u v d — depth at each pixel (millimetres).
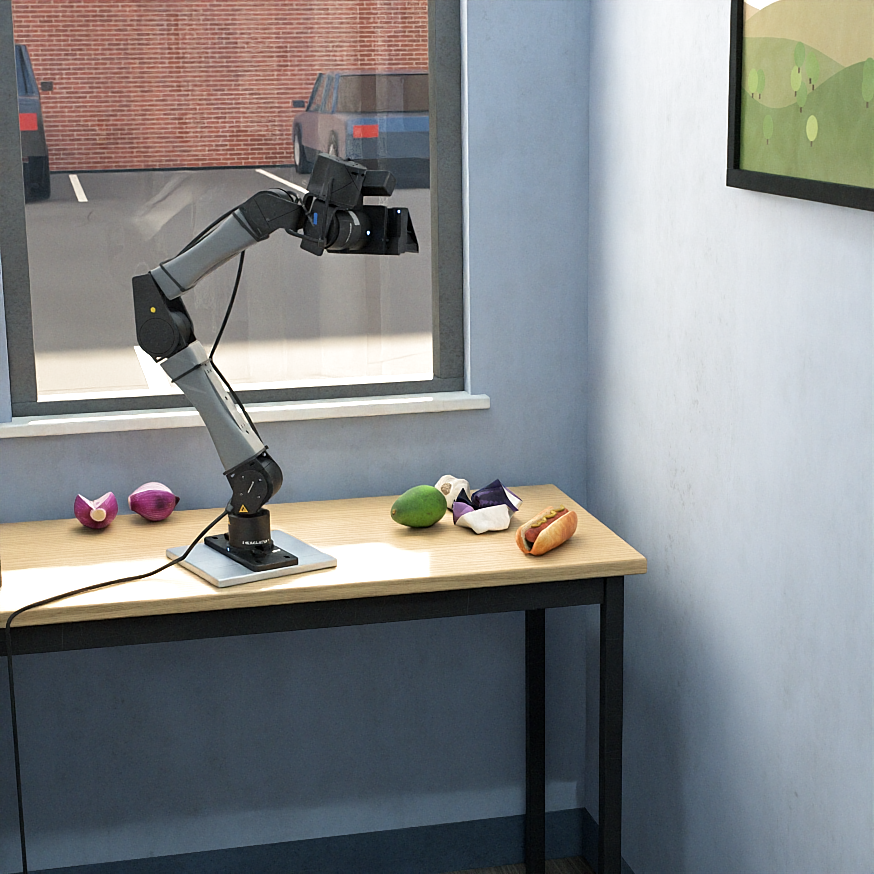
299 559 2569
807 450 2205
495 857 3243
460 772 3193
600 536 2715
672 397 2671
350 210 2493
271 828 3131
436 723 3161
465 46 2918
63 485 2910
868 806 2100
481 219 2977
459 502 2751
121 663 3000
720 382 2476
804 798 2283
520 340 3040
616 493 2967
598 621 3113
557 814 3254
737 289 2394
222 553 2603
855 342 2056
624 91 2797
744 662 2455
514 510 2786
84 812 3043
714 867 2623
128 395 2958
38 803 3020
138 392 2984
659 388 2725
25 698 2974
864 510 2060
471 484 3077
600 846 2721
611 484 2991
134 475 2934
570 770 3245
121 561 2618
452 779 3193
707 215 2484
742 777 2490
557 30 2936
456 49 2949
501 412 3061
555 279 3031
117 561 2618
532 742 3103
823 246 2123
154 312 2507
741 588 2449
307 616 2515
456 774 3192
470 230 2977
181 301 2571
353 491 3029
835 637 2160
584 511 2866
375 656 3105
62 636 2438
